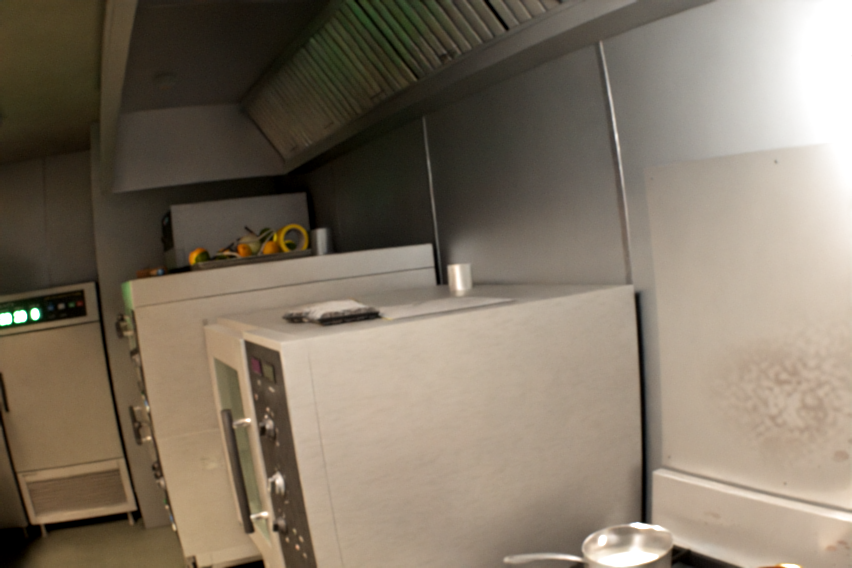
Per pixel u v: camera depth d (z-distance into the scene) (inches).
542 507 52.50
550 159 66.44
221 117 122.27
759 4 39.98
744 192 45.74
